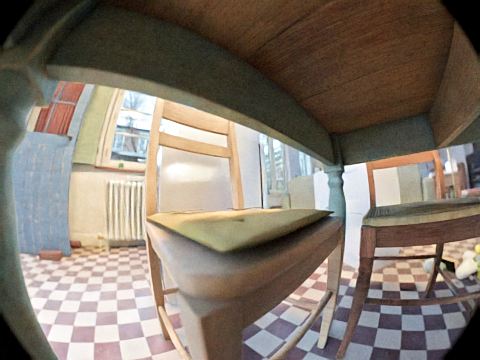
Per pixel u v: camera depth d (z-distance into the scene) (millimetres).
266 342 340
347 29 113
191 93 136
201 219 214
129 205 1459
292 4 100
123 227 1242
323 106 317
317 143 350
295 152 4074
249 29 144
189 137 692
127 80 99
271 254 126
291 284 152
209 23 132
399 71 142
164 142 455
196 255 127
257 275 102
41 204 573
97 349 162
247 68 204
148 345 273
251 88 201
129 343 252
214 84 157
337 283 291
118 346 218
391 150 319
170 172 624
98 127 1217
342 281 648
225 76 170
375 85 203
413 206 257
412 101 198
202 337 66
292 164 3858
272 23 132
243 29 145
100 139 1283
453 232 93
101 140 1284
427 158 311
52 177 674
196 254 130
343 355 190
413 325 145
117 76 90
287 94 280
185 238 192
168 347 289
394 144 310
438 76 89
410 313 202
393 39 91
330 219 299
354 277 648
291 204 2020
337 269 299
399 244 191
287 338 345
